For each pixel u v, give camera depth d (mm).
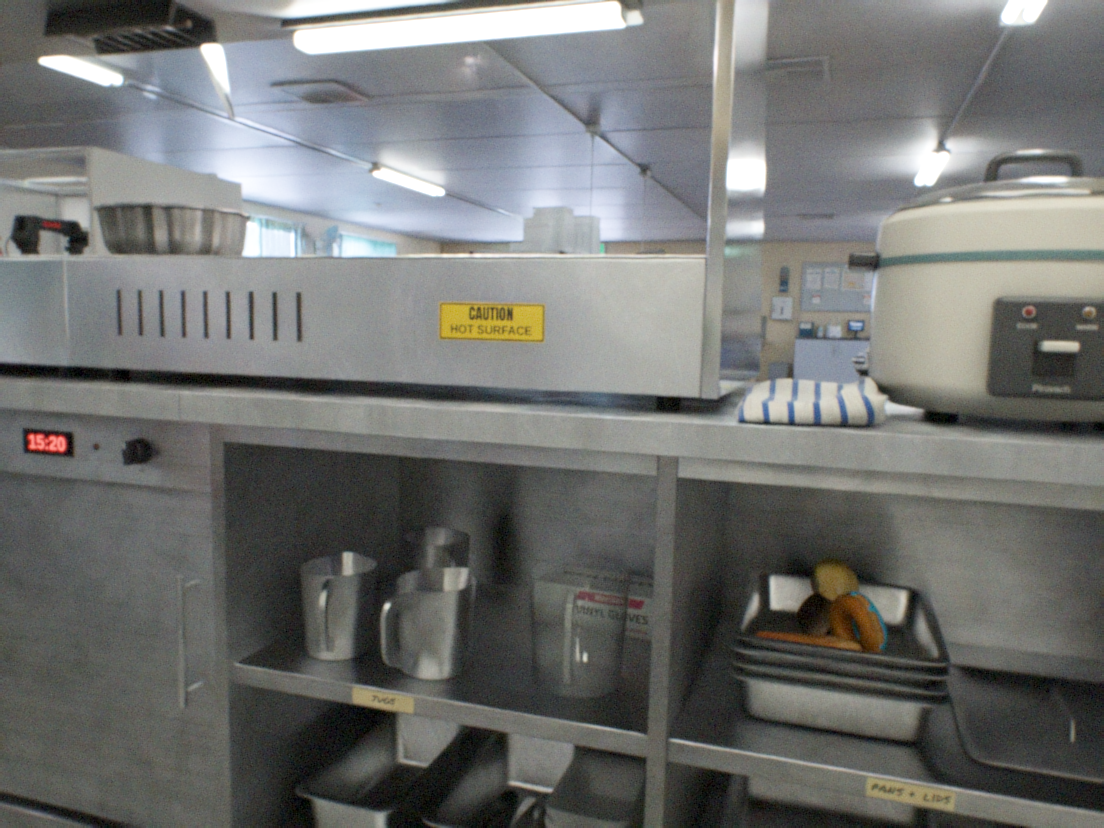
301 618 1437
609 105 5189
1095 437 935
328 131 6110
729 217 1051
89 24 1432
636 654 1348
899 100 4915
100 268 1323
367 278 1182
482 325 1136
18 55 1714
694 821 1376
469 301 1139
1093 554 1360
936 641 1104
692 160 6854
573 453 1065
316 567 1361
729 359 1137
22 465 1349
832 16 3616
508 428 1053
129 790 1386
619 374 1086
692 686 1233
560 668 1286
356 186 8661
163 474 1265
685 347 1056
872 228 11166
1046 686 1260
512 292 1119
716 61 1011
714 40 3957
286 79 4791
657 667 1059
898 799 995
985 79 4462
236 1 1389
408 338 1172
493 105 5254
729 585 1545
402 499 1734
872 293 1140
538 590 1484
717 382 1049
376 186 8628
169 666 1334
